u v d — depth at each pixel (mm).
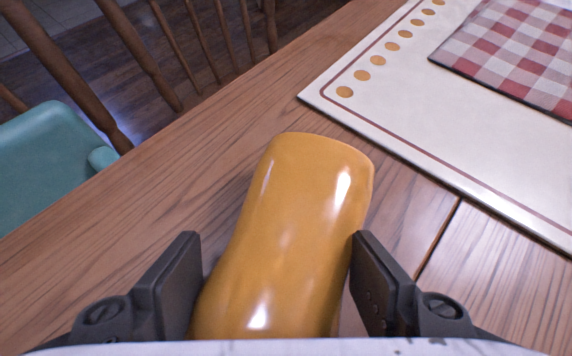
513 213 149
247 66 706
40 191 331
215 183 165
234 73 691
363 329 123
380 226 150
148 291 69
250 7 1758
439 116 189
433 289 132
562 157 170
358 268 101
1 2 295
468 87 206
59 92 1308
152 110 1242
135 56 492
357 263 102
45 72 1391
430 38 242
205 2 1793
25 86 1332
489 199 154
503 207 151
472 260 140
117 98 1286
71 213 154
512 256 141
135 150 179
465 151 172
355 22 266
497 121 187
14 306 128
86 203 157
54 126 303
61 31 1600
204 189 162
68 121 312
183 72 1393
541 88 197
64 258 140
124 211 154
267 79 218
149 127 1185
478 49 224
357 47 234
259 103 203
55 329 123
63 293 131
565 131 182
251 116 196
